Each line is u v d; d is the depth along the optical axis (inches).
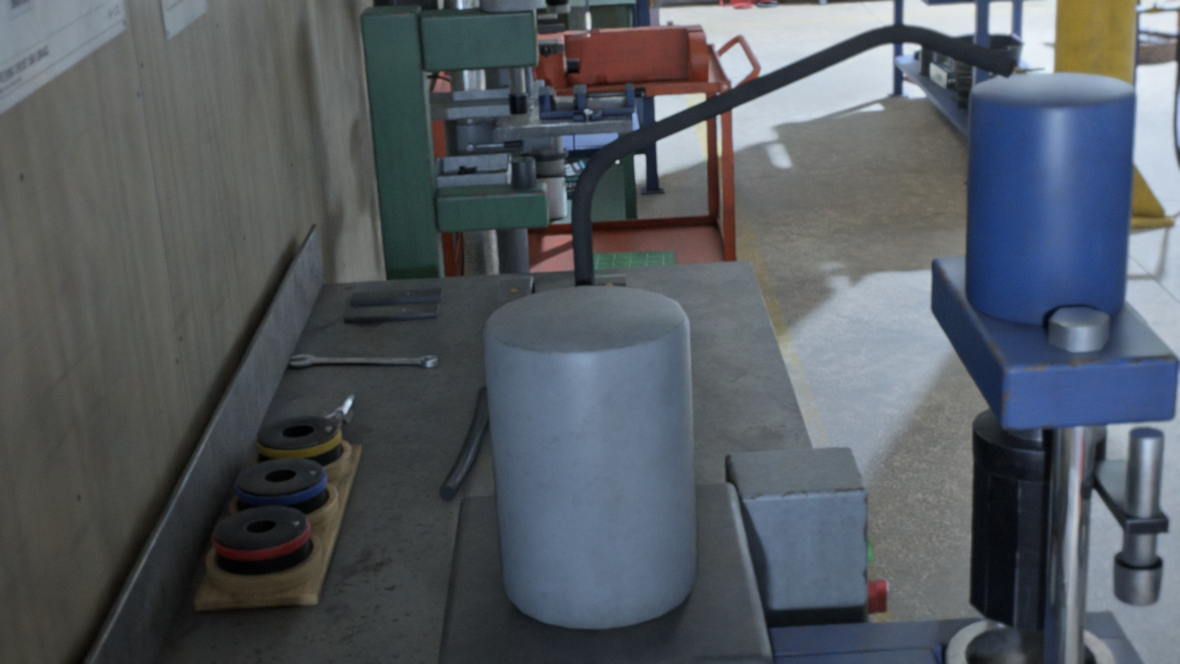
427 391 87.87
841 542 59.21
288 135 103.86
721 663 46.28
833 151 276.09
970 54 46.88
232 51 88.85
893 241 227.47
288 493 71.34
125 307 66.29
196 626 65.63
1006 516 49.71
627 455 46.15
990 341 46.20
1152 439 44.17
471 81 137.84
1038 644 54.93
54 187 58.40
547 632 48.11
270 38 99.70
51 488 56.37
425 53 113.96
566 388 45.37
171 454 72.03
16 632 52.37
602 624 47.77
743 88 49.23
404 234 118.06
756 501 58.64
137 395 67.31
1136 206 229.81
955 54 47.12
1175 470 155.56
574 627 48.01
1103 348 45.11
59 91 59.52
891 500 152.89
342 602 66.81
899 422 169.54
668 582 48.19
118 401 64.65
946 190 250.05
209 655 63.47
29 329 55.06
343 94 127.94
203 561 70.85
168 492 71.21
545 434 46.07
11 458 52.76
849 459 60.96
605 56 189.56
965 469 158.24
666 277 103.77
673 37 188.94
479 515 55.56
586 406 45.47
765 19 400.65
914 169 262.47
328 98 120.51
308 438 76.71
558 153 166.56
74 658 57.79
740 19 402.58
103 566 61.62
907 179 257.11
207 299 80.16
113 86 66.30
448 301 101.68
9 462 52.57
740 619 48.21
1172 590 134.75
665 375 46.21
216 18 85.44
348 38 132.25
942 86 282.92
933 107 302.52
